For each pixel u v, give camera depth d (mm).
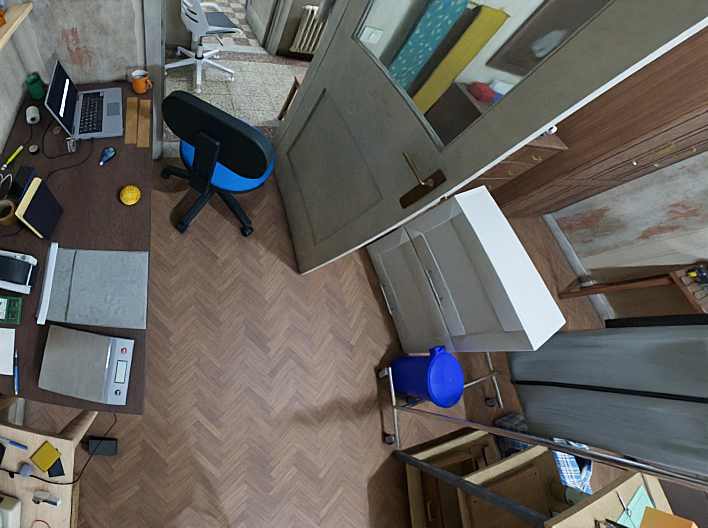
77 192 993
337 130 1098
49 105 964
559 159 775
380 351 1123
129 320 745
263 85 2380
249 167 944
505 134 350
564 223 1132
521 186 1024
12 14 817
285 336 1267
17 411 1061
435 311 910
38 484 481
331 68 1071
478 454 605
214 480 893
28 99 1313
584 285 914
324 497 754
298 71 2507
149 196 968
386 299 1240
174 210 1740
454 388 698
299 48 2462
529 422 479
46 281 816
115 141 1115
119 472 945
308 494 780
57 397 626
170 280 1501
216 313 1380
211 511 801
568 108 218
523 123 306
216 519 775
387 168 782
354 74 916
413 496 599
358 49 862
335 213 1133
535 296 527
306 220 1394
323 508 723
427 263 988
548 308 488
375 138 838
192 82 2427
